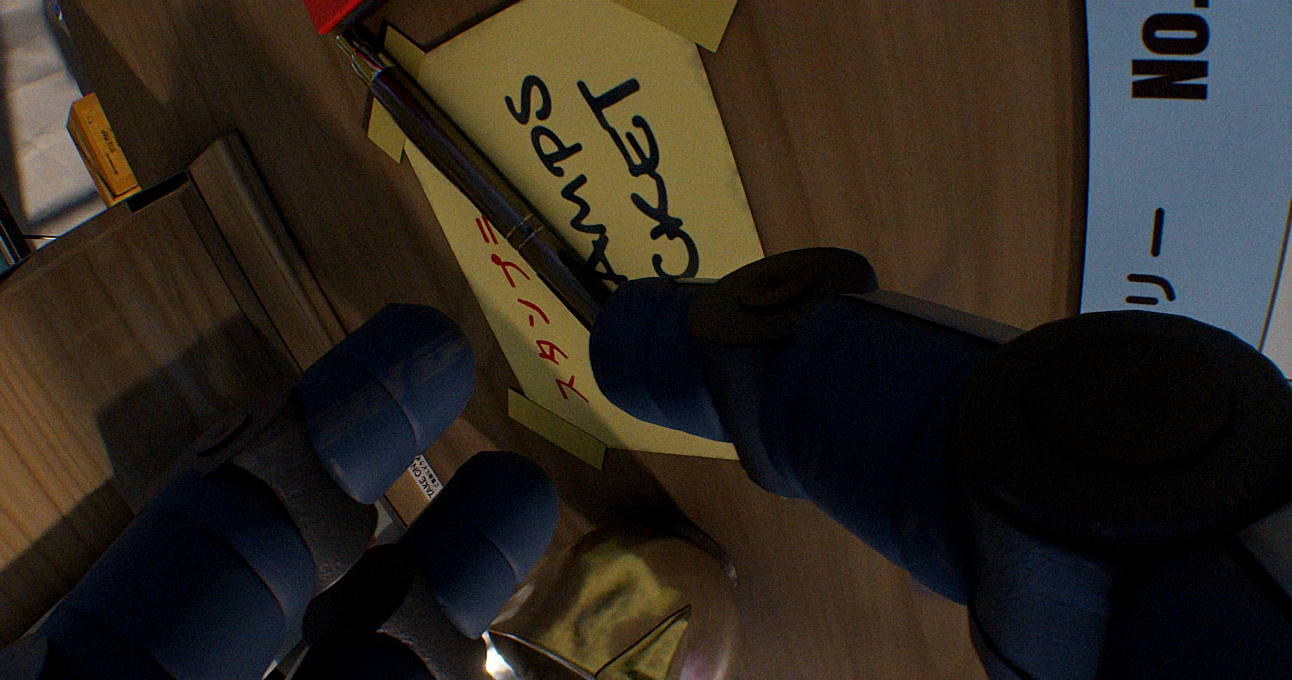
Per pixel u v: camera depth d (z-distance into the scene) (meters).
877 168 0.113
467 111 0.154
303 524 0.053
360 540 0.058
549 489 0.082
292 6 0.164
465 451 0.266
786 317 0.054
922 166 0.108
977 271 0.113
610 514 0.234
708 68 0.118
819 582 0.194
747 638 0.239
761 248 0.135
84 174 1.811
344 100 0.177
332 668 0.055
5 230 1.135
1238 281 0.084
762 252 0.136
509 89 0.144
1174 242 0.088
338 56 0.167
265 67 0.188
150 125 0.264
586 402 0.199
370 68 0.150
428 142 0.153
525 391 0.213
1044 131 0.092
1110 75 0.080
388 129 0.173
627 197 0.146
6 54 1.491
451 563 0.069
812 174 0.120
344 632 0.060
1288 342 0.083
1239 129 0.073
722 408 0.061
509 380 0.216
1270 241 0.078
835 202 0.121
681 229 0.143
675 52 0.118
